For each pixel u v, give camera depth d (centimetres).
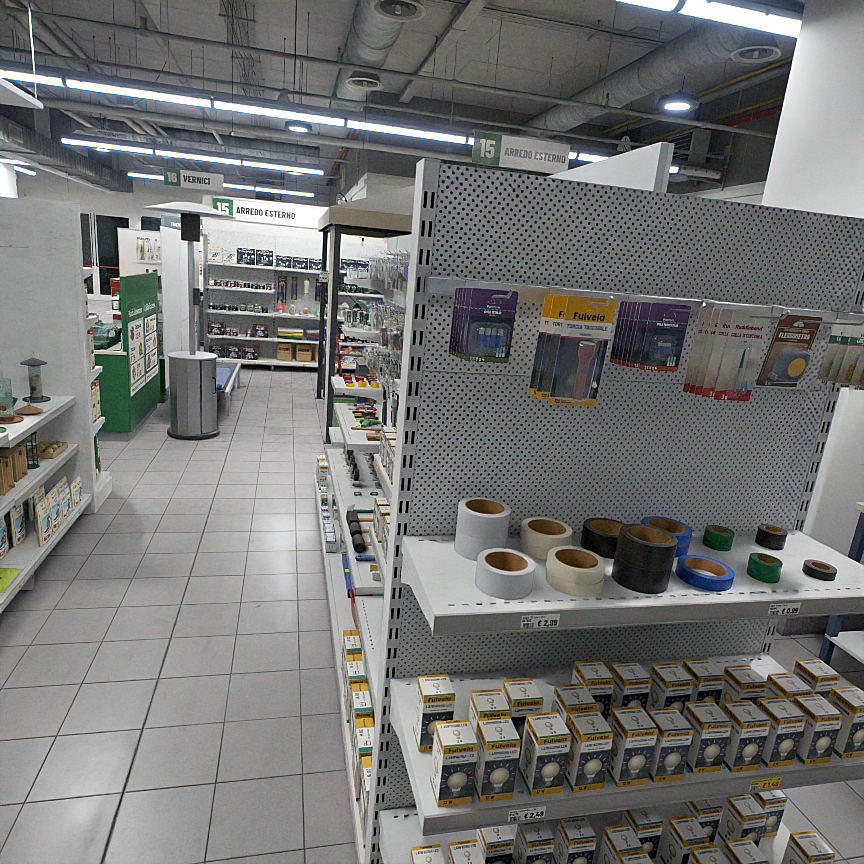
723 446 140.2
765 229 127.4
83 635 289.8
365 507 335.9
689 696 128.8
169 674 268.7
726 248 126.7
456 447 132.8
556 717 112.0
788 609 116.9
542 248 118.2
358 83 652.3
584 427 131.0
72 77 629.1
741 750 118.2
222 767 223.0
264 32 745.7
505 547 122.5
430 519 136.3
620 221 120.1
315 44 770.9
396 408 291.6
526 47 716.6
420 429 123.1
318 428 677.1
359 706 211.1
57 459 371.7
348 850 196.0
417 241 112.8
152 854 189.1
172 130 1261.4
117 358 550.6
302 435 645.2
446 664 140.2
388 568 134.6
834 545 333.5
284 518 438.2
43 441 390.0
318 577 361.5
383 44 562.2
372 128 704.9
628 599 110.7
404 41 732.9
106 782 212.7
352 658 236.2
